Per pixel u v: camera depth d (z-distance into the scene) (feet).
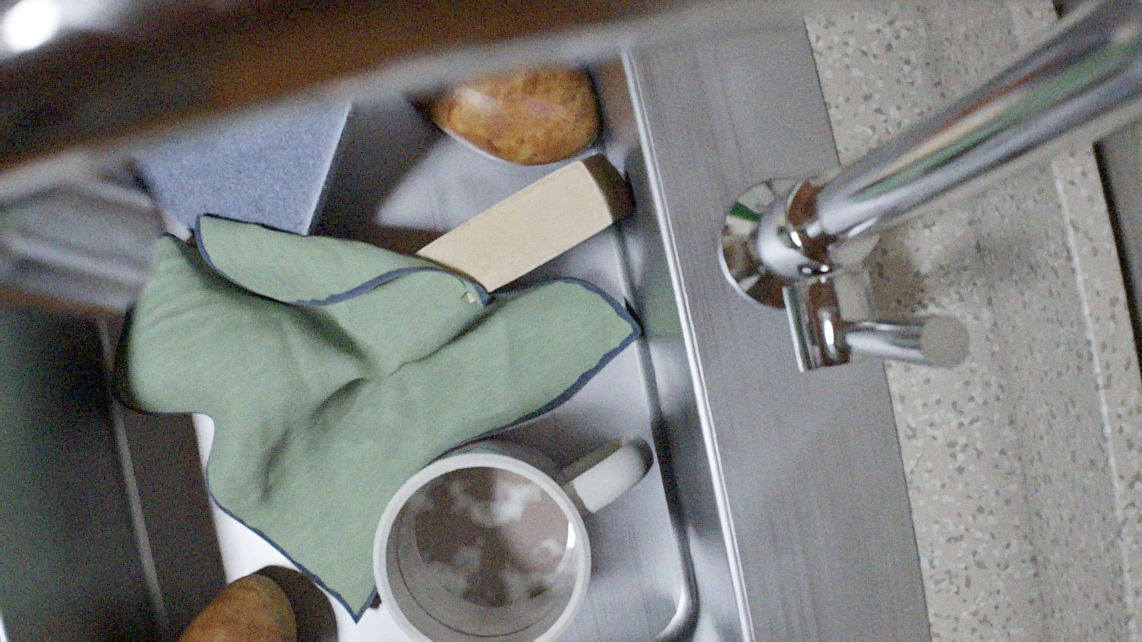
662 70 1.175
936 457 1.168
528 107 1.498
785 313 1.166
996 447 1.169
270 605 1.509
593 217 1.299
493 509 1.612
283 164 1.397
